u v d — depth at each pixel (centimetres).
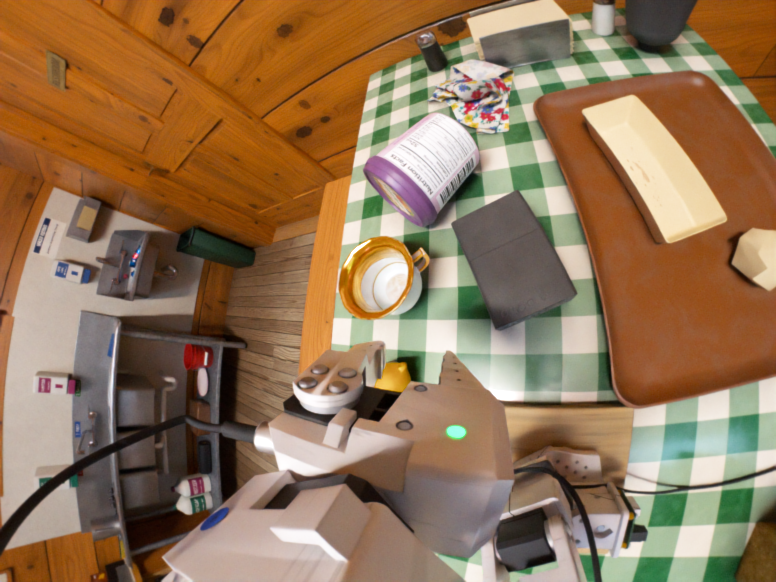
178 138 83.6
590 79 26.9
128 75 48.1
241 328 178.4
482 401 6.9
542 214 27.4
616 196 22.9
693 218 17.3
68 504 57.6
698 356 15.0
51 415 67.2
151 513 95.7
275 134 73.7
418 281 29.7
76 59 34.5
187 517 115.8
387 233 37.7
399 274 33.5
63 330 83.8
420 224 32.6
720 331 14.1
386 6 36.9
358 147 46.6
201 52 41.7
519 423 21.8
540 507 10.8
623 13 24.7
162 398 120.1
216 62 45.7
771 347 10.4
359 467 5.1
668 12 14.1
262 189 130.2
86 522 60.6
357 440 5.5
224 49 42.6
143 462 88.9
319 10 37.1
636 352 18.8
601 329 21.5
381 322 34.4
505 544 9.1
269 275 174.2
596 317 22.0
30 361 63.4
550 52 29.3
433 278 32.4
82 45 31.7
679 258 18.0
